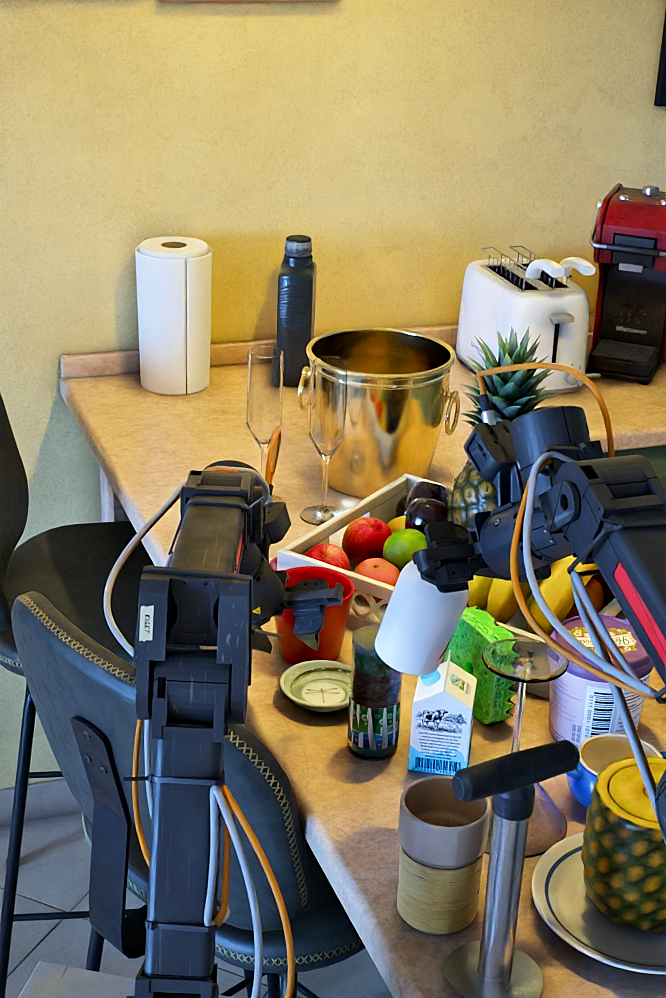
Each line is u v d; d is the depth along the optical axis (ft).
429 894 4.281
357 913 4.469
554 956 4.283
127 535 8.156
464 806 4.404
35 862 9.154
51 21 7.616
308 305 8.166
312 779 5.021
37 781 9.450
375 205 8.649
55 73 7.729
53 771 8.820
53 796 9.514
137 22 7.767
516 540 3.788
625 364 8.591
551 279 8.507
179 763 3.851
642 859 4.166
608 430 4.036
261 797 4.749
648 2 8.720
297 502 7.008
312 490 7.138
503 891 3.997
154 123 8.013
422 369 7.307
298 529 6.748
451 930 4.336
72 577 7.793
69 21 7.647
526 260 8.827
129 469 7.275
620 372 8.654
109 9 7.691
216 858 3.798
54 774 8.806
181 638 3.931
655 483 3.711
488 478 4.193
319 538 6.240
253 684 5.548
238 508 4.378
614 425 8.057
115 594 7.614
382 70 8.332
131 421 7.835
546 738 5.299
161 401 8.112
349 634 5.911
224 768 4.745
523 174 8.896
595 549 3.701
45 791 9.478
